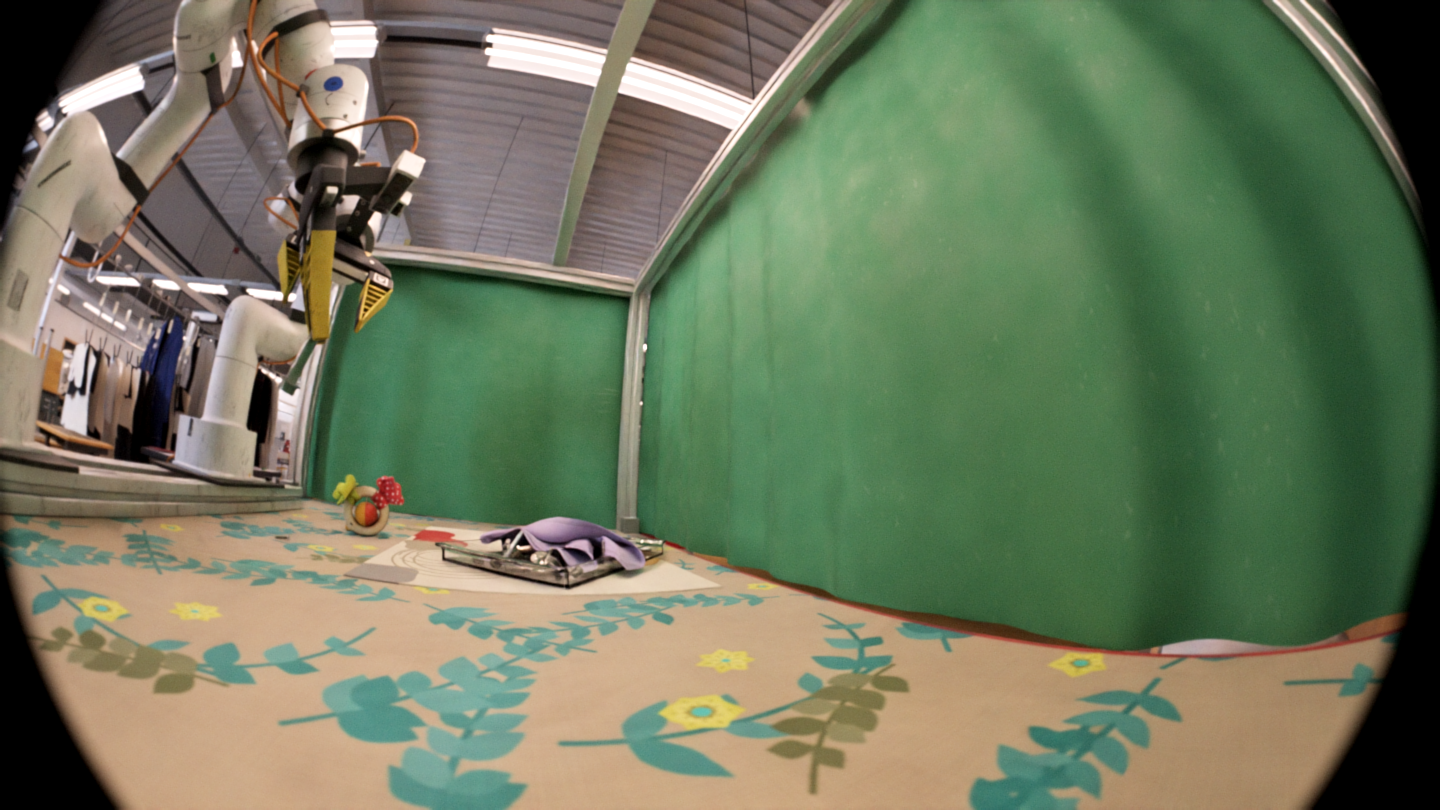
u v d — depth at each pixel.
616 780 0.094
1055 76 0.179
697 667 0.200
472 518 0.839
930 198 0.310
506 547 0.473
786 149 0.542
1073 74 0.166
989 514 0.243
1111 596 0.137
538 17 3.634
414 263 0.863
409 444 0.812
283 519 0.370
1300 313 0.053
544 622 0.254
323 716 0.075
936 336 0.304
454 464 0.856
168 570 0.091
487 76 4.484
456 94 4.622
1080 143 0.172
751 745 0.121
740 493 0.557
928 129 0.309
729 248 0.708
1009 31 0.202
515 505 0.897
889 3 0.311
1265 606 0.053
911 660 0.188
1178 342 0.130
